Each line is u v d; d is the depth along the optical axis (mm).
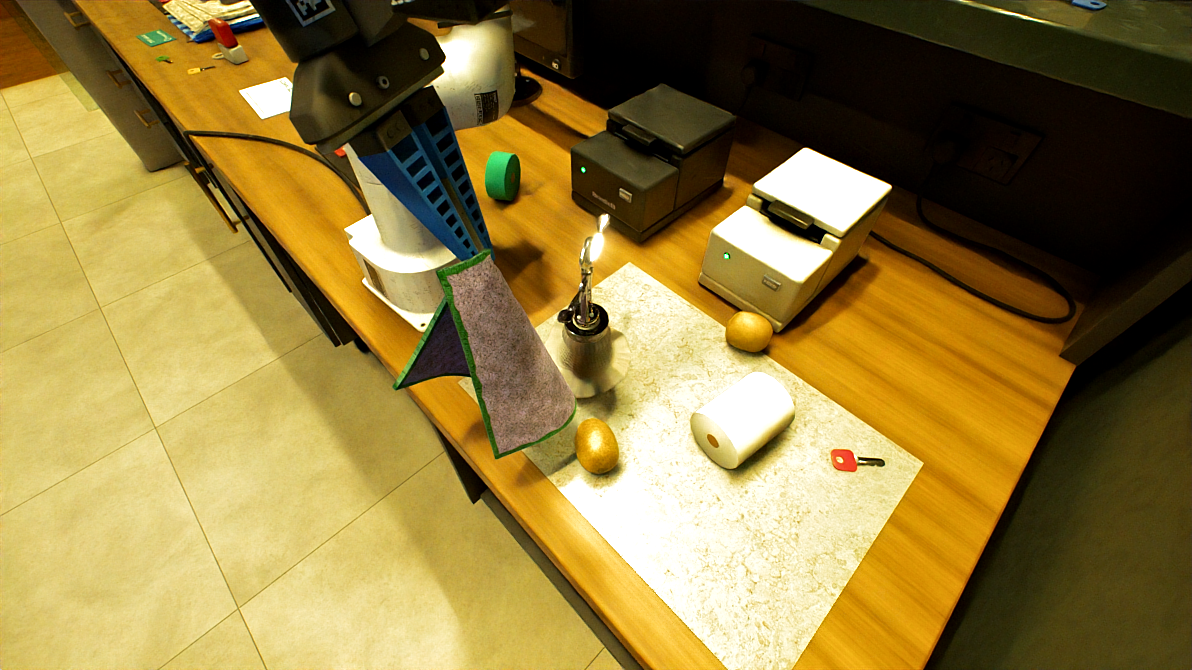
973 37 469
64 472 1270
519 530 1068
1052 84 593
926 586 421
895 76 706
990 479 481
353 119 238
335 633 1049
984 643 428
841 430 512
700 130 656
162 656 1023
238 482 1255
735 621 403
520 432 413
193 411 1383
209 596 1093
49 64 2748
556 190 771
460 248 312
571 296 630
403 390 1428
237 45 1033
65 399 1405
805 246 555
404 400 1407
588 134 875
